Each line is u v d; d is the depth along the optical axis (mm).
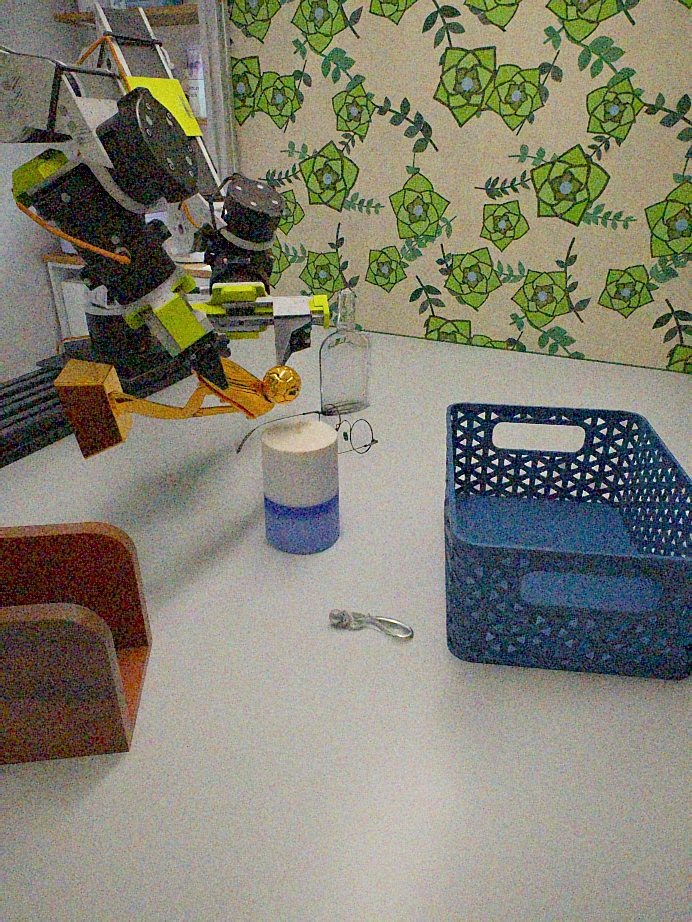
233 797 399
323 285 1337
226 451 832
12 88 423
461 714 458
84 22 2274
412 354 1206
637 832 381
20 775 412
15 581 462
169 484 753
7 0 2144
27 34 2233
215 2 1151
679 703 469
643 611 460
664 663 482
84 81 475
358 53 1124
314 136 1216
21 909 341
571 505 706
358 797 400
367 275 1288
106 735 419
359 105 1160
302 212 1289
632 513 653
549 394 1026
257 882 354
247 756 426
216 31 1171
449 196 1161
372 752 429
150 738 437
